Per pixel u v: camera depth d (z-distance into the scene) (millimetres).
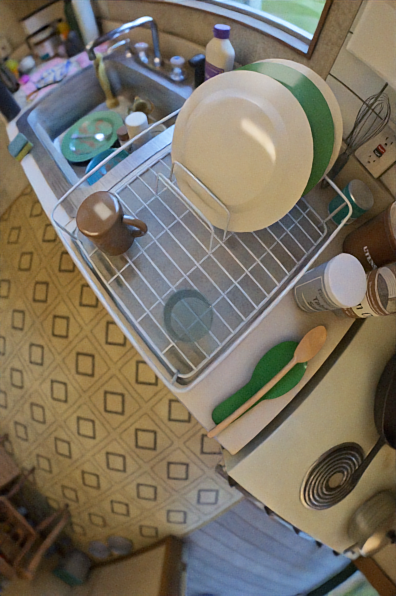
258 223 346
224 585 952
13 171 1490
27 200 1437
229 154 305
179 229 436
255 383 387
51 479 1119
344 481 349
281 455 373
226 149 304
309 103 249
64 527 1035
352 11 127
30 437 1168
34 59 588
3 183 1472
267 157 275
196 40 425
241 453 399
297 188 285
